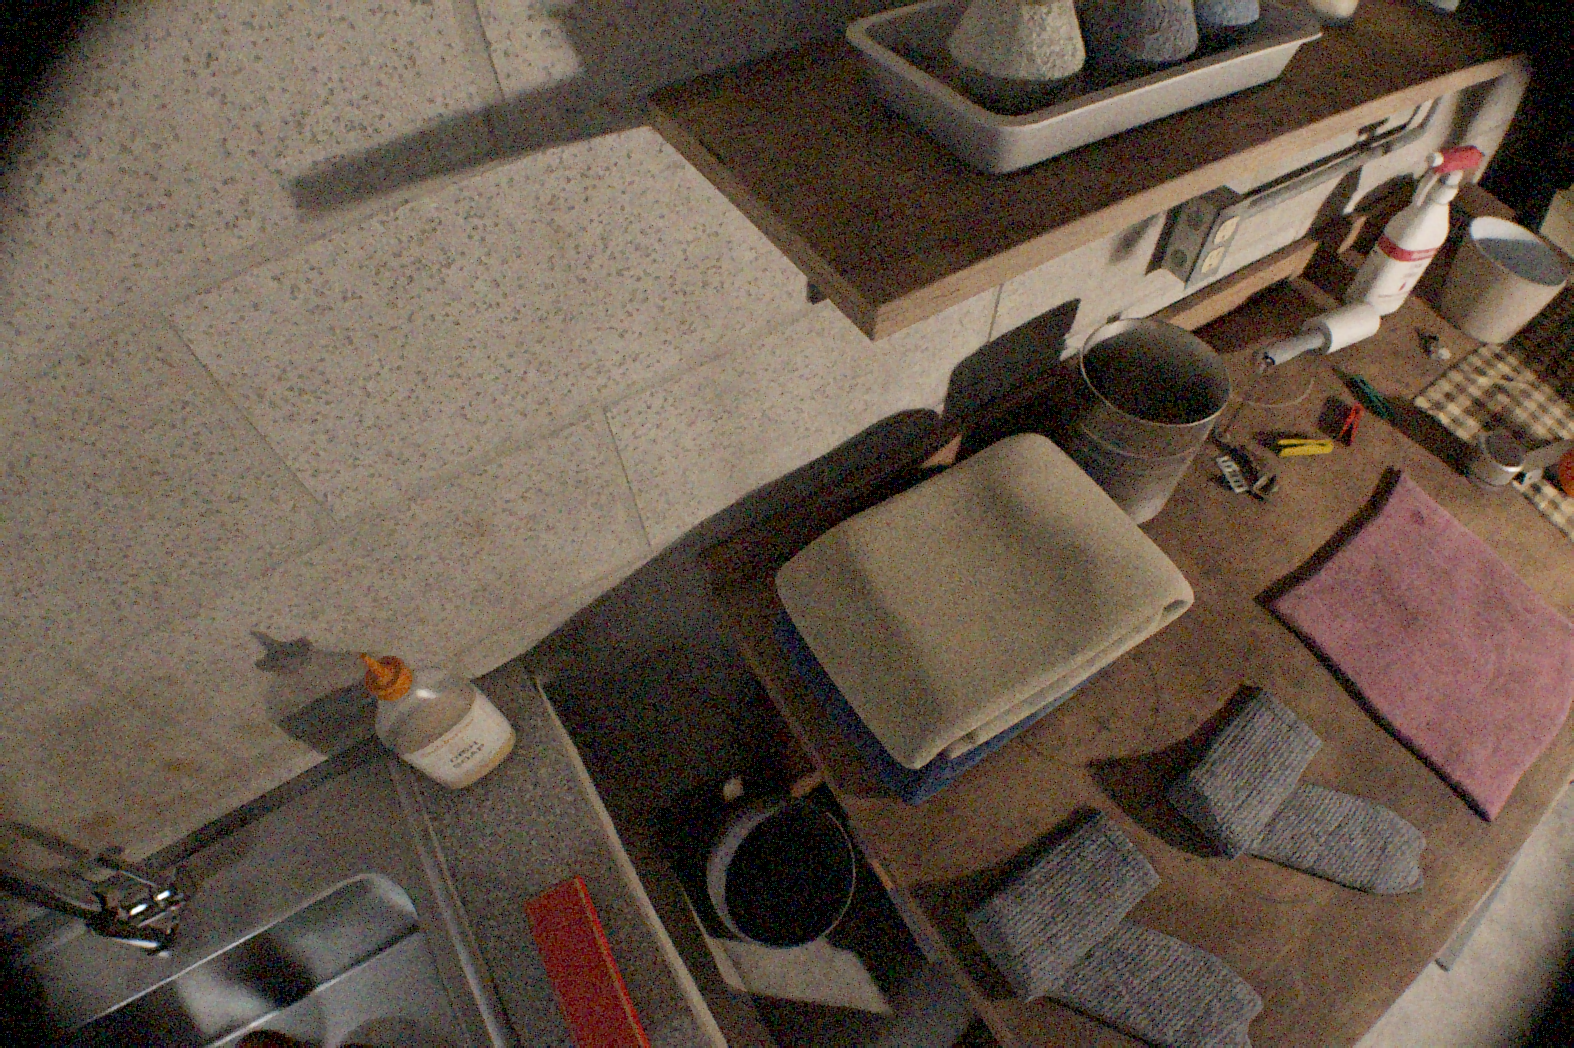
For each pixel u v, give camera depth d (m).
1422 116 0.983
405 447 0.505
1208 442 0.920
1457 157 0.828
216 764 0.620
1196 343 0.782
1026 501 0.711
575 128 0.414
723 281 0.551
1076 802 0.699
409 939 0.768
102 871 0.627
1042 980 0.602
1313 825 0.667
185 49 0.283
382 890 0.676
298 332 0.407
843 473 0.837
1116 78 0.373
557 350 0.516
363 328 0.428
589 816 0.668
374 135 0.357
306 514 0.499
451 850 0.655
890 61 0.359
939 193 0.356
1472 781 0.679
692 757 1.225
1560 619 0.765
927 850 0.682
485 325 0.472
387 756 0.698
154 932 0.588
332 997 0.736
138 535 0.434
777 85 0.417
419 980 0.746
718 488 0.732
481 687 0.737
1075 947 0.617
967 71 0.353
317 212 0.368
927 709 0.628
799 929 1.420
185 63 0.287
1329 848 0.654
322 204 0.367
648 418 0.612
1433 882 0.638
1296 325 1.028
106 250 0.320
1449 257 1.115
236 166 0.331
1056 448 0.772
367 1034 0.718
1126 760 0.718
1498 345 1.005
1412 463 0.895
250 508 0.469
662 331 0.554
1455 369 0.979
